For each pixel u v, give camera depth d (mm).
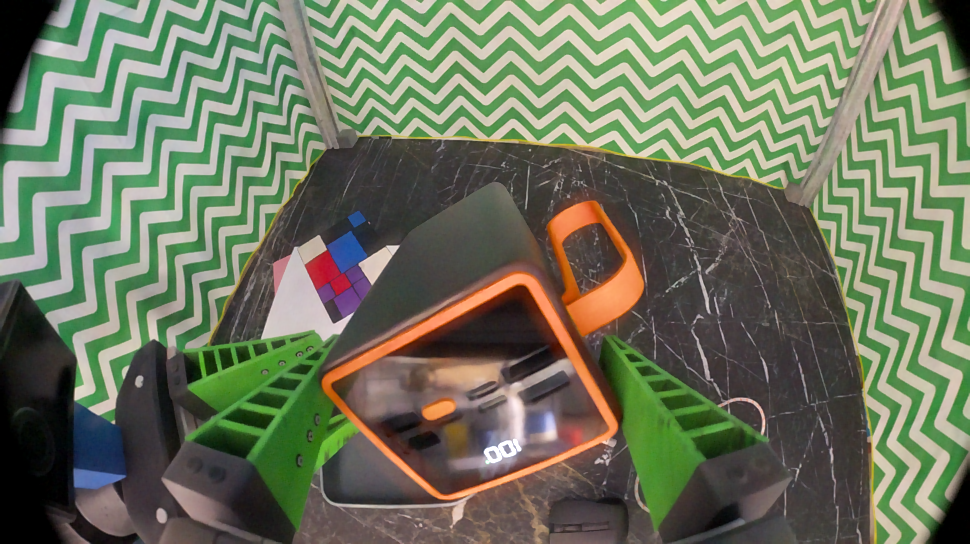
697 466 56
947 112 197
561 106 710
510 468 98
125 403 86
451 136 827
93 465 53
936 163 238
